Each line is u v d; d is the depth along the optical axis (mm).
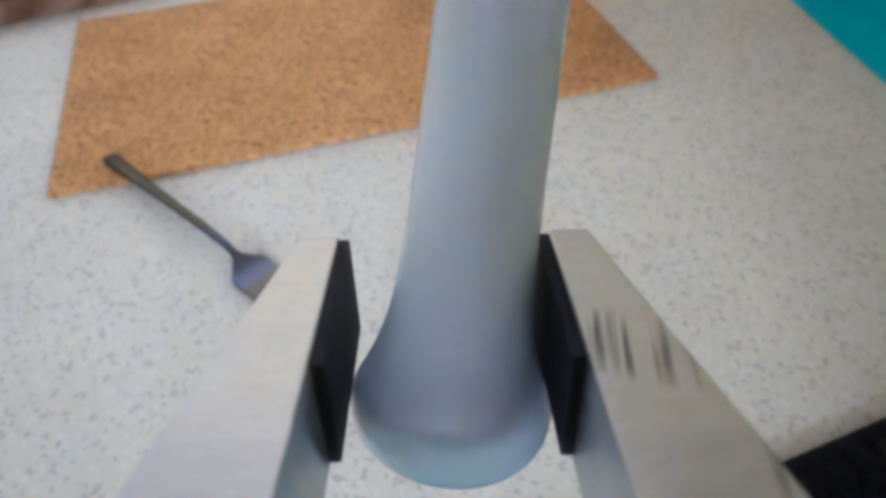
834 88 464
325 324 89
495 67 86
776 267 351
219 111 452
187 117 447
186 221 383
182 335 327
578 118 445
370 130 434
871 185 394
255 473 67
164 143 428
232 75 483
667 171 406
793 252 358
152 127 440
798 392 299
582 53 495
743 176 401
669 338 83
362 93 463
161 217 386
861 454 274
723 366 309
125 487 66
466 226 91
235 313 336
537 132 90
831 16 533
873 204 382
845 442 278
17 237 377
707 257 356
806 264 352
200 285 349
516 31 85
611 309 89
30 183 409
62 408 300
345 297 103
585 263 99
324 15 543
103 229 380
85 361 318
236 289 347
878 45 501
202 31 528
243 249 367
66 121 447
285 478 69
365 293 343
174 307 339
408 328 97
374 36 518
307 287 96
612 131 434
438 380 94
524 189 92
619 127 437
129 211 390
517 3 84
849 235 366
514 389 97
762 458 66
